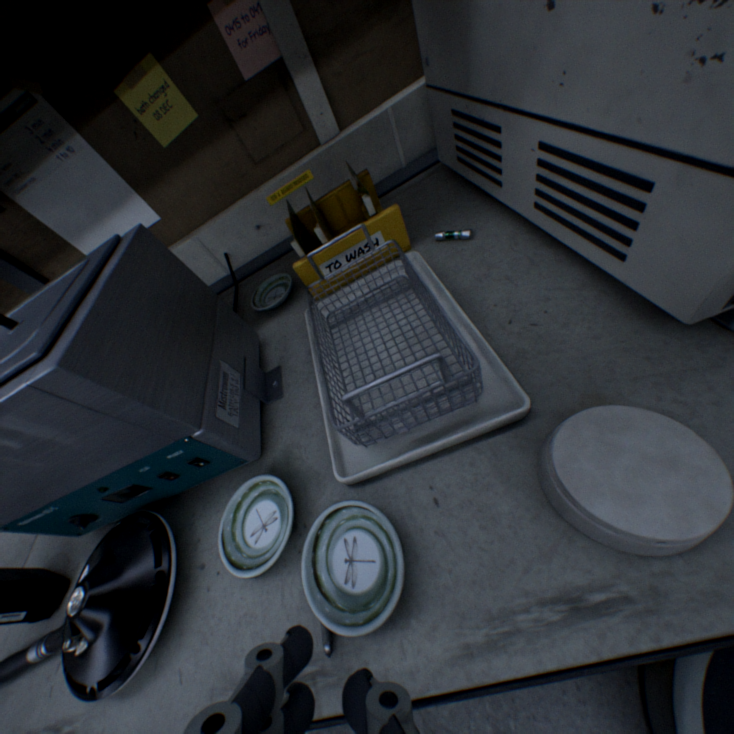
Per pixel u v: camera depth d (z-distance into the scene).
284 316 0.524
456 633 0.210
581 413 0.215
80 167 0.539
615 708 0.677
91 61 0.451
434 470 0.276
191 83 0.491
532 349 0.297
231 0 0.435
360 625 0.220
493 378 0.295
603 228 0.262
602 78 0.207
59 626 0.368
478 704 0.768
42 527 0.367
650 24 0.169
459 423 0.285
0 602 0.340
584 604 0.192
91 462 0.284
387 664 0.217
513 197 0.372
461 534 0.240
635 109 0.196
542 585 0.205
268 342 0.502
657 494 0.176
